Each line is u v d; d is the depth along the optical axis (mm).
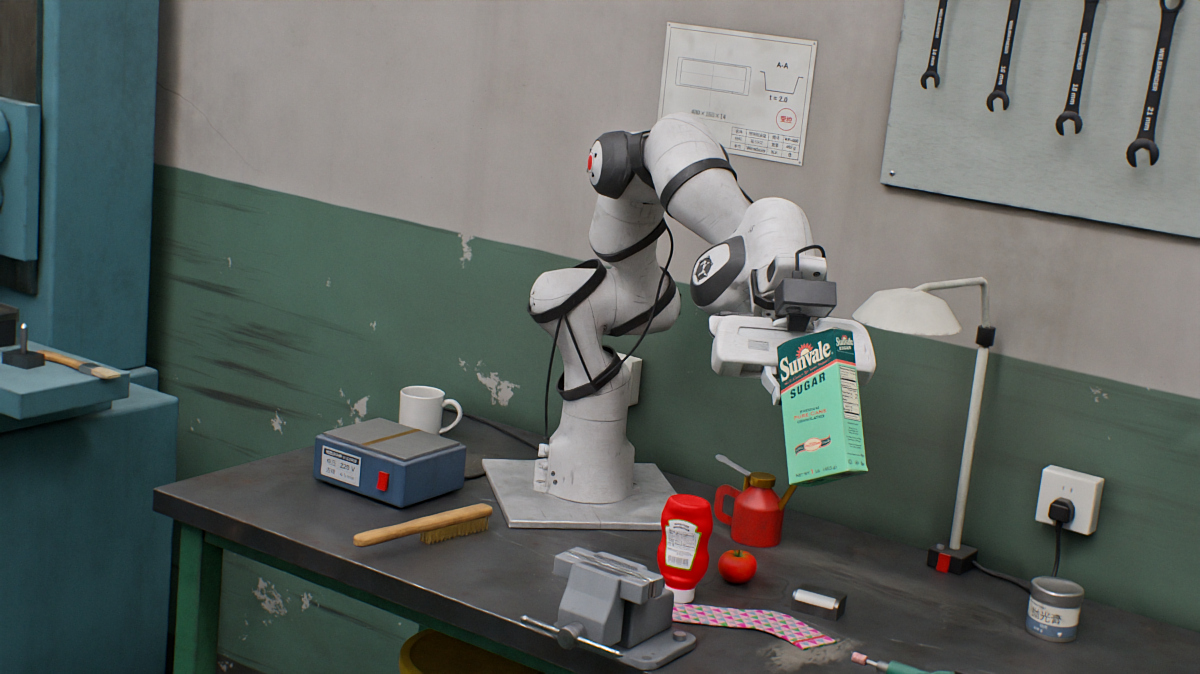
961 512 2773
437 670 2917
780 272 2133
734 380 3048
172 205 3813
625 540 2764
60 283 3582
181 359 3861
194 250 3792
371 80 3440
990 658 2443
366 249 3505
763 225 2233
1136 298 2626
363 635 3648
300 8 3523
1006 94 2643
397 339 3489
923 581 2715
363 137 3471
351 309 3550
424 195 3400
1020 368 2744
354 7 3440
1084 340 2680
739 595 2580
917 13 2750
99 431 3460
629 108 3101
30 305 3609
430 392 3225
